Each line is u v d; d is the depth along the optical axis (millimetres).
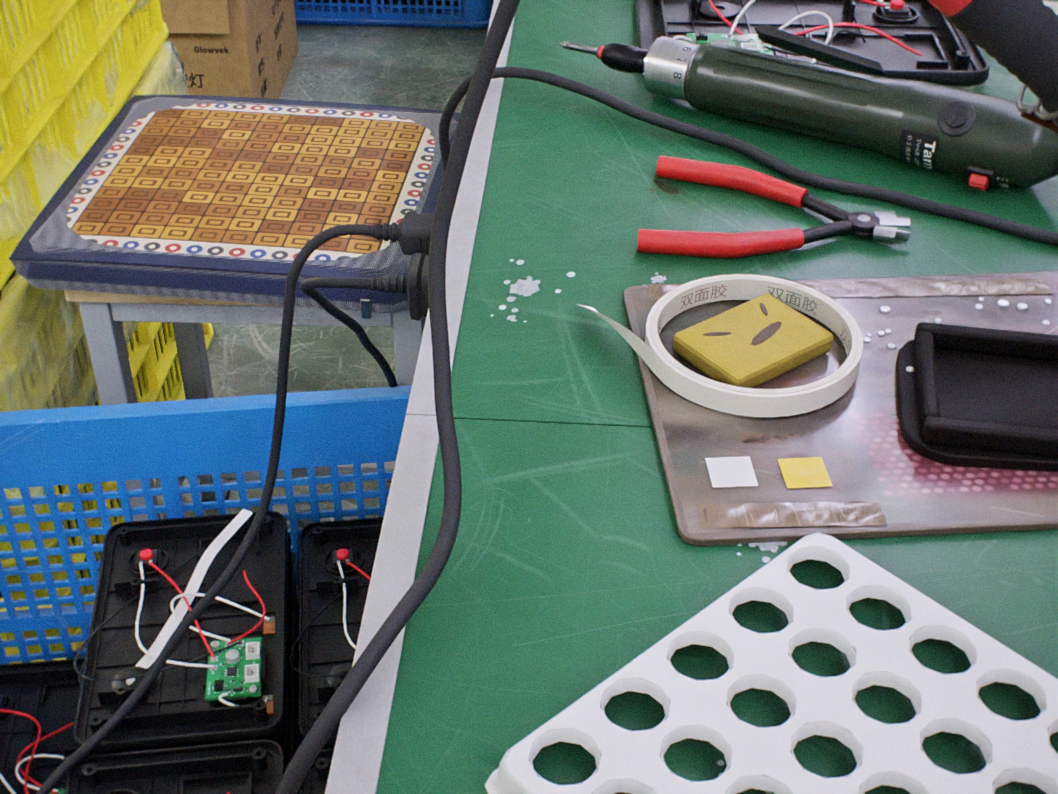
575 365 562
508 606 457
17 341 1262
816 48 708
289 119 1318
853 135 693
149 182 1219
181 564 920
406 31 2696
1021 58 443
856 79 690
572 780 403
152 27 1630
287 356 785
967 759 409
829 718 406
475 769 405
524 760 393
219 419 968
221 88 2252
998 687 431
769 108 708
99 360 1208
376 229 752
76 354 1450
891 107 677
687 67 727
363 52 2618
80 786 785
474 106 455
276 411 802
